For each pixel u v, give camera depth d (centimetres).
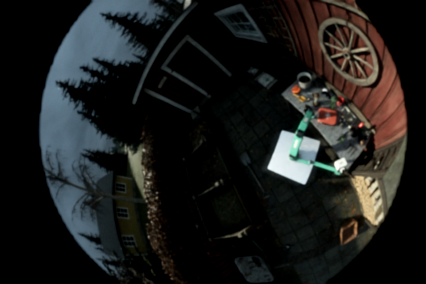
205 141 229.8
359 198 60.6
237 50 308.2
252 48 228.1
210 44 267.8
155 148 285.7
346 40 28.3
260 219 157.4
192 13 178.1
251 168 236.2
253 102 284.3
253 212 165.8
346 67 50.7
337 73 69.9
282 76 231.0
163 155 296.5
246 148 259.5
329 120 93.2
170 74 290.8
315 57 86.7
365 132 57.6
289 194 167.1
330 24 28.5
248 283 69.1
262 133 244.6
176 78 308.5
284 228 142.5
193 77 329.4
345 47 33.2
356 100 61.1
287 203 162.5
